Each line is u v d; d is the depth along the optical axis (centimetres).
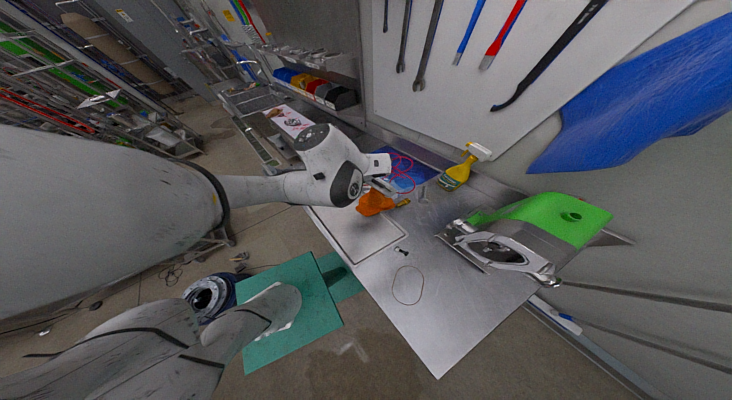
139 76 390.7
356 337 105.7
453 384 88.7
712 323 40.7
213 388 21.3
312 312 47.6
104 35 328.4
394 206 65.4
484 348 95.4
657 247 38.3
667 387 66.7
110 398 16.0
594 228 29.6
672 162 28.8
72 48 259.1
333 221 65.1
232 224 174.9
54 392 12.6
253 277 55.9
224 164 246.5
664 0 20.5
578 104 31.6
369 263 53.9
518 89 35.9
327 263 135.8
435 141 66.5
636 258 43.0
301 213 172.1
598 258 50.5
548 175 44.7
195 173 12.7
